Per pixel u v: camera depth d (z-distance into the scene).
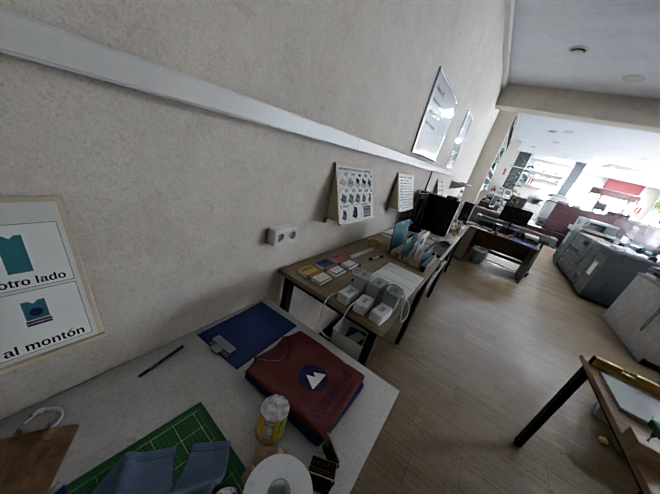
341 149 1.240
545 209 10.266
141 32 0.504
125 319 0.719
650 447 0.829
